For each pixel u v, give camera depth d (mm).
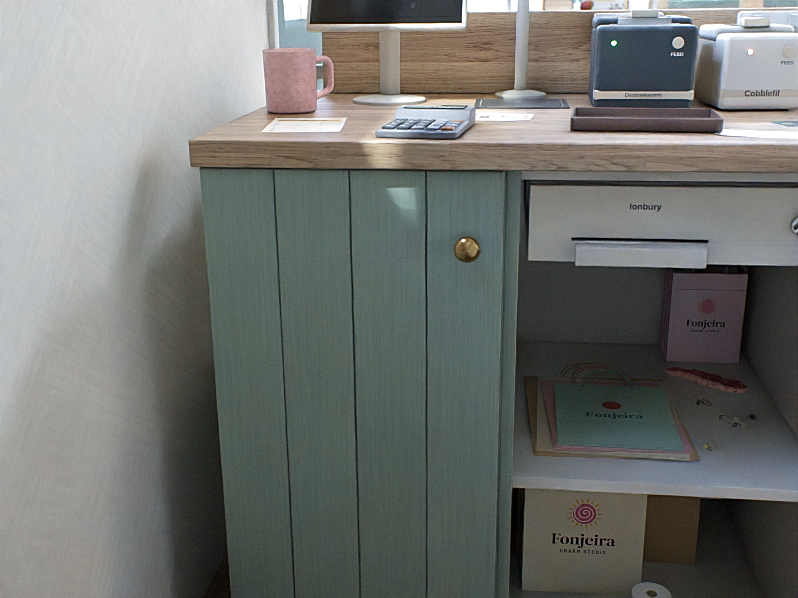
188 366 1509
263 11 1912
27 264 995
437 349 1254
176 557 1478
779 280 1558
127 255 1255
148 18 1309
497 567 1365
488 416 1275
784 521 1500
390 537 1350
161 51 1360
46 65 1025
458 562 1349
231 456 1339
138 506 1317
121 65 1222
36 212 1011
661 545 1694
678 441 1387
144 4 1293
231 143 1178
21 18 972
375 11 1512
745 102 1394
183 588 1515
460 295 1228
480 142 1144
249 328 1276
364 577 1375
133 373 1286
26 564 1011
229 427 1325
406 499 1328
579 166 1138
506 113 1416
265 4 1926
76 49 1095
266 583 1397
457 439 1291
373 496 1333
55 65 1045
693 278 1692
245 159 1182
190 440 1529
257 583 1399
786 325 1513
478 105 1505
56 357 1064
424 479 1315
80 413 1128
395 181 1192
